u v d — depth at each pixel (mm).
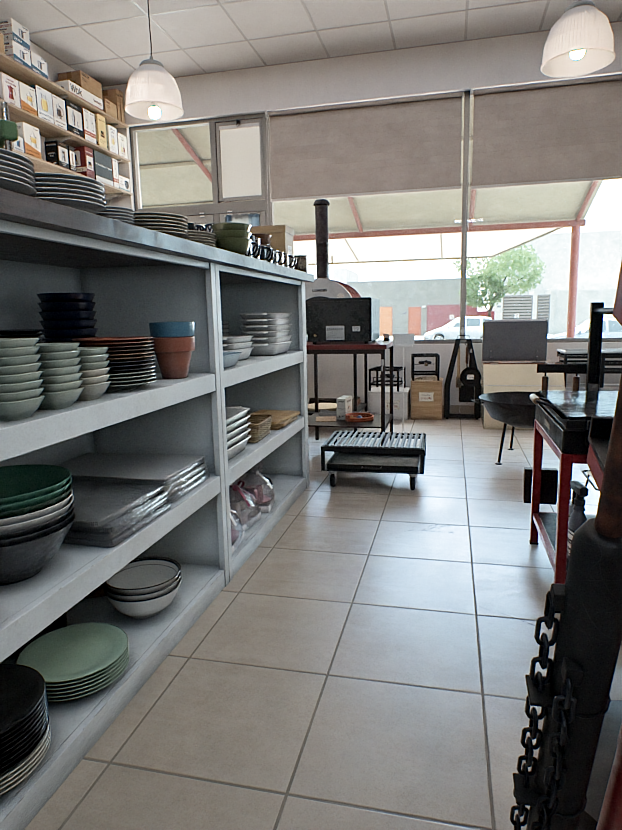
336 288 4542
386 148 5310
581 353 4791
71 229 1150
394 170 5322
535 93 4965
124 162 5872
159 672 1579
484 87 5047
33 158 4511
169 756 1275
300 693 1478
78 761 1257
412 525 2632
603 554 370
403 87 5183
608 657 407
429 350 5500
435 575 2127
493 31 4852
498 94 5032
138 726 1373
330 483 3220
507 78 4982
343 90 5305
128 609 1680
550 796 483
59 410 1221
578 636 406
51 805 1153
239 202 5745
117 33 4750
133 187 5975
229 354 2119
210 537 2084
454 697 1451
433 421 5142
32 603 1126
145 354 1538
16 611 1097
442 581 2078
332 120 5384
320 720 1378
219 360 1978
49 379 1201
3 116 1620
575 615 402
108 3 4297
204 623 1827
